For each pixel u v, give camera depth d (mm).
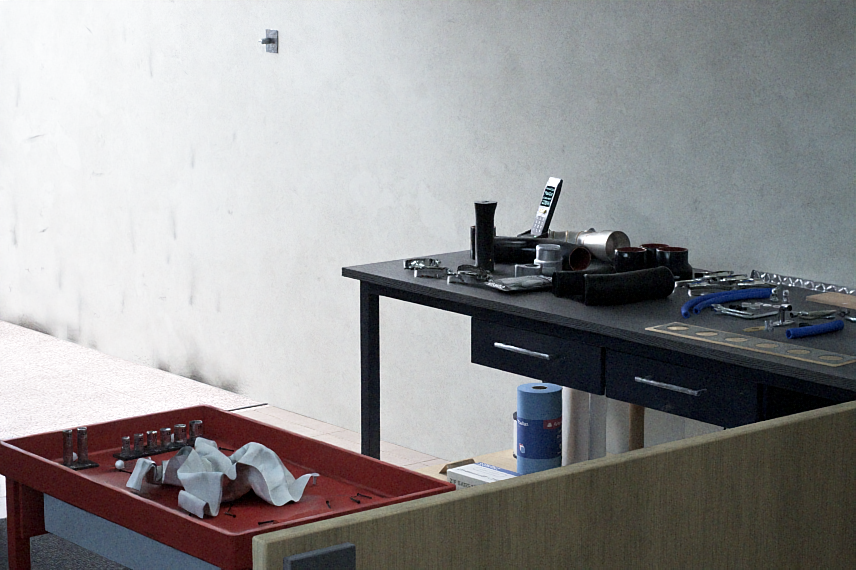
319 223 7475
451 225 6922
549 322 5387
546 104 6510
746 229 5941
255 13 7628
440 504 1114
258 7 7610
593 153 6376
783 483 1281
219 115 7876
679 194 6123
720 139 5977
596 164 6372
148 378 8261
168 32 8077
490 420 6882
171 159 8160
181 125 8080
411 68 6989
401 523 1099
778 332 5142
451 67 6833
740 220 5954
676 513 1226
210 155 7952
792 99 5760
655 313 5374
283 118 7569
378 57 7115
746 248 5948
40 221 8994
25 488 3870
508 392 6798
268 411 7738
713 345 4999
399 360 7213
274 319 7752
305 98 7455
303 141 7493
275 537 1052
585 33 6345
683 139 6087
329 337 7505
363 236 7289
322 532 1068
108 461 3953
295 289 7631
